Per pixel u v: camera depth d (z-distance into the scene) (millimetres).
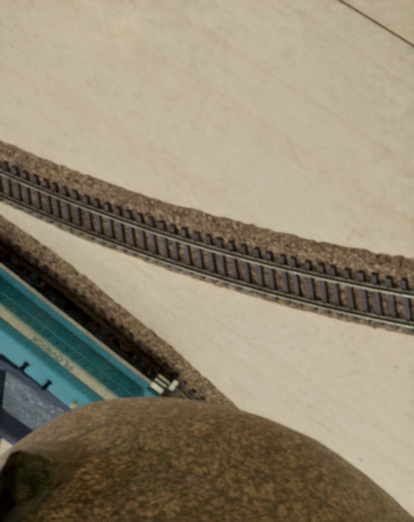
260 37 385
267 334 495
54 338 535
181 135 441
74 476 57
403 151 382
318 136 400
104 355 538
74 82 457
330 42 369
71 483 56
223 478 56
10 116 498
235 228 456
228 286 480
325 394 499
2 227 556
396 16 348
